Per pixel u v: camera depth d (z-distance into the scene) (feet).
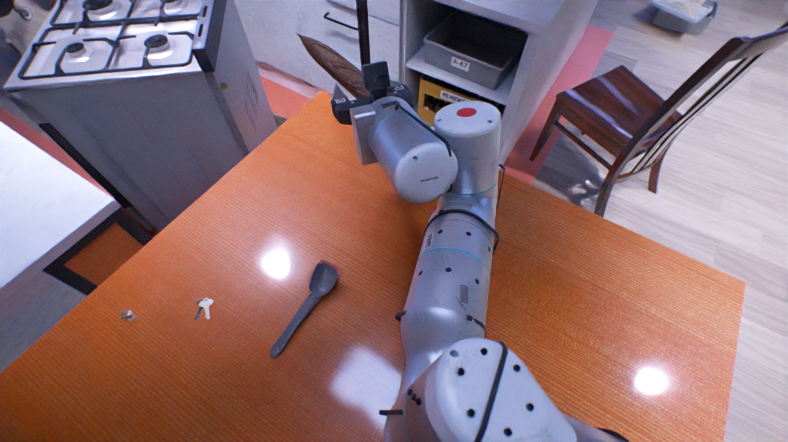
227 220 3.295
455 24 6.222
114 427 2.437
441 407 0.996
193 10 4.505
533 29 4.424
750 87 8.354
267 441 2.401
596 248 3.173
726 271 5.934
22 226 2.846
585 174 6.976
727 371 2.651
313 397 2.541
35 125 7.552
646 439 2.423
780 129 7.650
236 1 6.933
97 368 2.630
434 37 5.880
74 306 3.119
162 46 4.001
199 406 2.506
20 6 9.308
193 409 2.496
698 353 2.715
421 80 6.161
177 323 2.804
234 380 2.595
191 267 3.050
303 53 6.972
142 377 2.601
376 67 2.121
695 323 2.834
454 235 1.707
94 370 2.623
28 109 3.875
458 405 0.987
